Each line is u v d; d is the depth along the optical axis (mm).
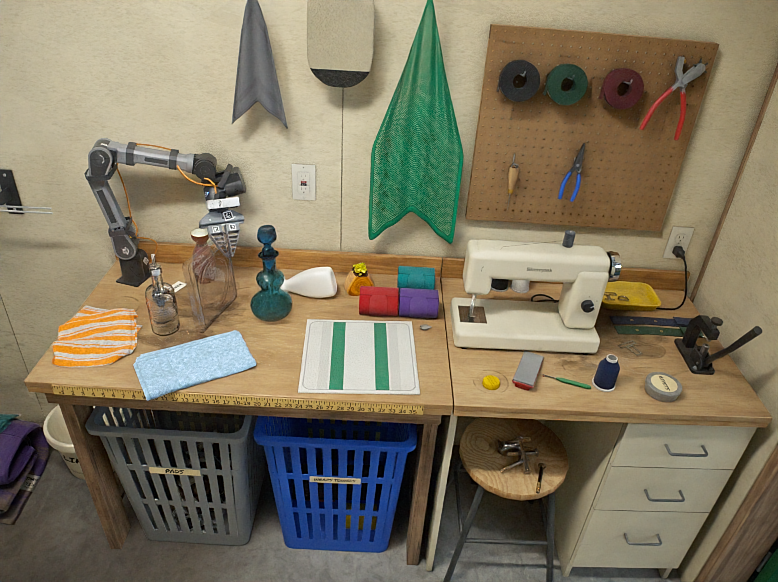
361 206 1831
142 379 1444
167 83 1632
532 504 2175
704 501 1692
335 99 1654
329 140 1719
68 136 1715
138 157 1614
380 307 1709
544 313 1703
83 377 1456
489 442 1810
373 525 2006
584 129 1666
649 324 1789
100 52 1586
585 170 1732
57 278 1983
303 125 1695
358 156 1744
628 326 1772
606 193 1771
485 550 2006
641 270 1926
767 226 1606
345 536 2014
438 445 1782
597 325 1772
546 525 1864
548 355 1639
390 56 1590
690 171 1757
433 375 1543
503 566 1959
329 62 1533
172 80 1628
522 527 2090
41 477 2136
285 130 1703
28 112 1676
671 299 1918
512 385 1528
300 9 1528
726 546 1700
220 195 1709
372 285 1821
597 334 1637
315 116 1681
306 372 1517
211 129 1703
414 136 1710
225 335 1603
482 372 1564
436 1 1515
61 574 1833
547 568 1857
